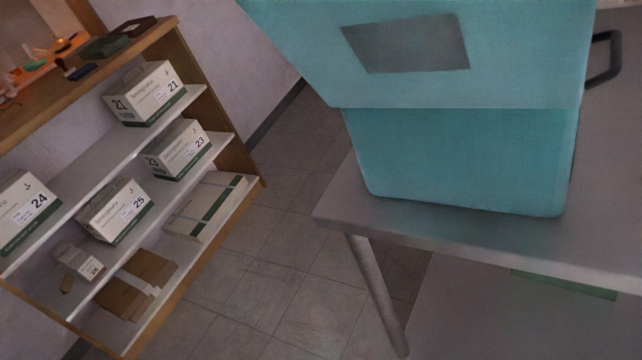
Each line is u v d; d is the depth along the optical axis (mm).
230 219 2034
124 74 1607
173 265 1791
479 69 383
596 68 736
